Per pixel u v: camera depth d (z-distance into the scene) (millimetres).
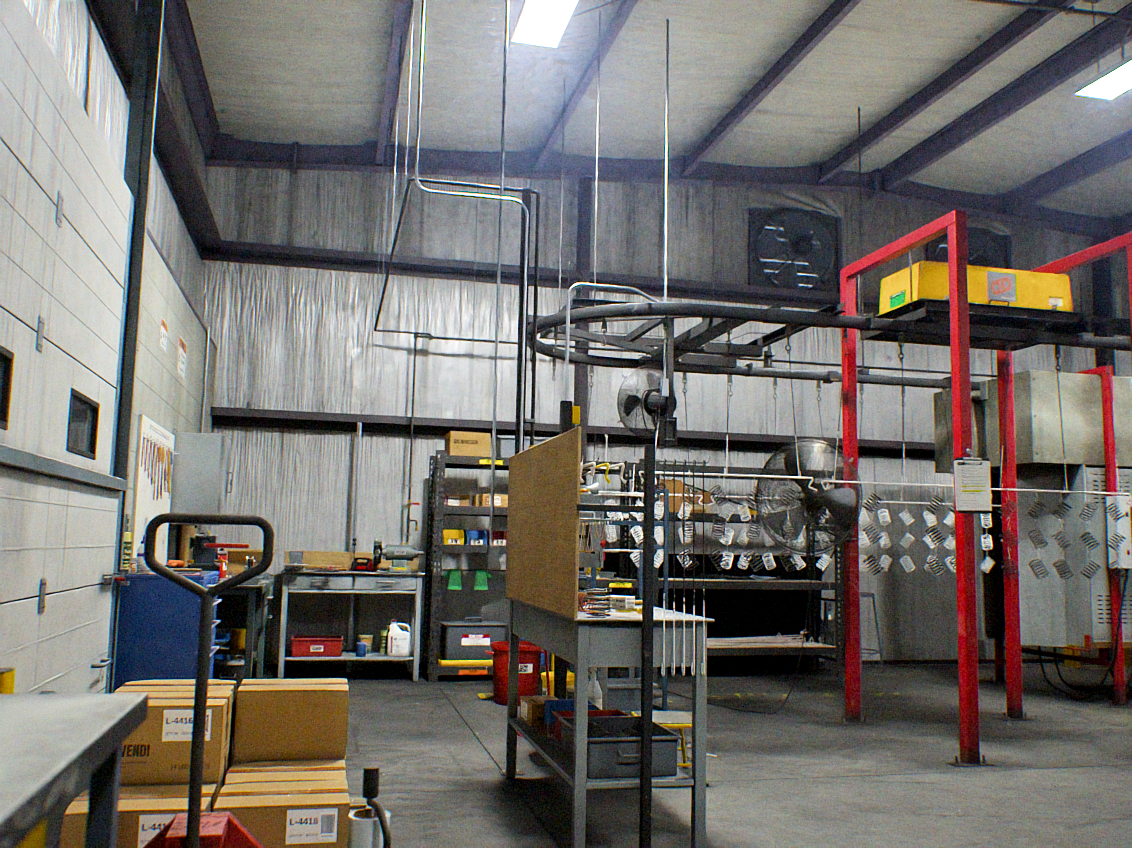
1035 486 8099
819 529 6487
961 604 5529
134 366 4656
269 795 3068
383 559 8849
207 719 3226
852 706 6635
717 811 4381
